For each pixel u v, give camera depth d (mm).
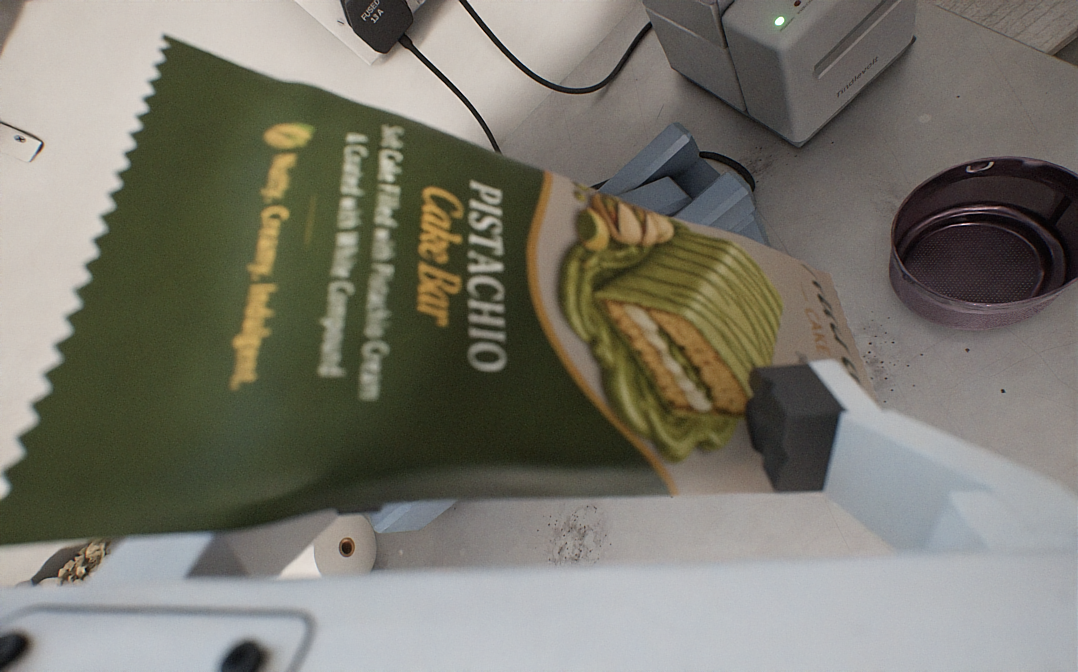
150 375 60
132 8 388
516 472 72
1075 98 315
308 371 64
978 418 297
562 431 76
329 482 59
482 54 537
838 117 392
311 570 468
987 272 313
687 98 475
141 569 63
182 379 61
